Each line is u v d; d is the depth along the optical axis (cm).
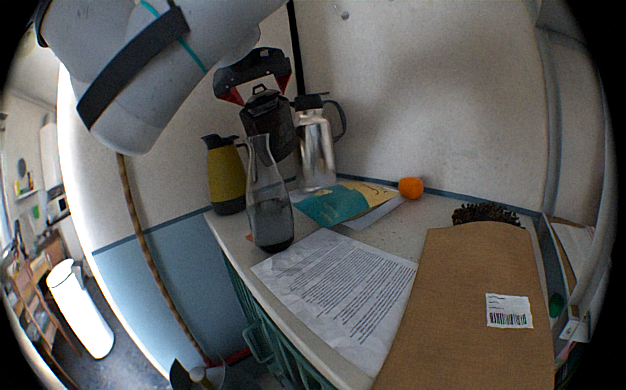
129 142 10.7
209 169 49.6
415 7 32.1
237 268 31.6
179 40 9.3
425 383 9.7
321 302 22.1
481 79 26.9
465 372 8.6
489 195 32.5
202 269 60.0
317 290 24.1
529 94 17.4
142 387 56.4
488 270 17.0
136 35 6.8
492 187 31.5
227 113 58.5
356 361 14.2
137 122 10.4
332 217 34.6
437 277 20.5
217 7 9.5
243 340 73.7
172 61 9.9
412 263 24.9
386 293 21.2
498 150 28.4
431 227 32.1
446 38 29.9
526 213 23.9
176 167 51.1
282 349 27.9
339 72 59.7
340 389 13.1
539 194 20.2
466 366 9.1
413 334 14.8
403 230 33.5
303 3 60.1
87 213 32.6
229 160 50.1
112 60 6.5
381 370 12.4
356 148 63.9
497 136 27.8
